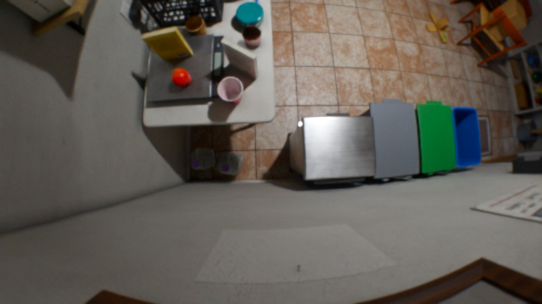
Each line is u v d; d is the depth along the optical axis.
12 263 0.144
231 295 0.225
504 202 0.351
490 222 0.288
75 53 0.484
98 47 0.593
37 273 0.158
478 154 1.068
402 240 0.340
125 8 0.706
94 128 0.605
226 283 0.254
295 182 1.447
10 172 0.265
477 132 1.078
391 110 1.059
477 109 1.682
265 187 1.254
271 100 0.912
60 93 0.441
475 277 0.137
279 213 0.646
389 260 0.275
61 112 0.450
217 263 0.314
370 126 0.991
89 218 0.469
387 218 0.489
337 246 0.364
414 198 0.653
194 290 0.230
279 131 1.645
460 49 1.749
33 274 0.151
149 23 0.943
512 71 1.659
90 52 0.555
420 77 1.702
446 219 0.388
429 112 1.060
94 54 0.577
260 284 0.253
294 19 1.743
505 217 0.278
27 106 0.323
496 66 1.745
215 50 0.896
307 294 0.223
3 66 0.232
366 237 0.389
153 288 0.220
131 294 0.195
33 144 0.346
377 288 0.210
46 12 0.275
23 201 0.293
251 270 0.293
